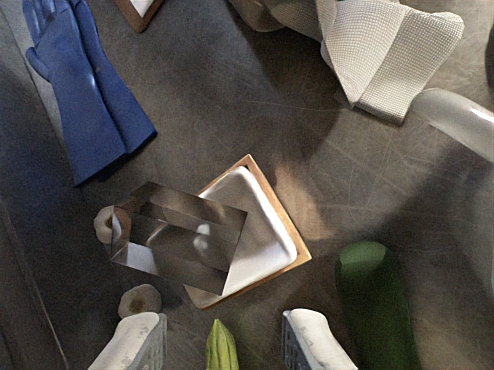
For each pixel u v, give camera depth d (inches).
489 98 7.11
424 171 7.89
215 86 10.70
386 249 7.12
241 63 10.13
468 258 7.61
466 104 7.33
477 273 7.55
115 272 14.27
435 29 6.83
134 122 12.64
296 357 2.85
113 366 2.35
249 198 9.51
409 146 8.00
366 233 8.73
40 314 11.28
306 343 2.78
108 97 13.09
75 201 14.48
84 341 11.66
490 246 7.37
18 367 10.27
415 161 7.96
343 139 8.78
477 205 7.42
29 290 11.50
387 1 7.08
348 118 8.66
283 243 7.99
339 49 6.83
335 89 8.76
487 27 7.01
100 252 14.17
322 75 8.89
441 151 7.67
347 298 7.23
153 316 3.21
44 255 12.09
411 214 8.13
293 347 2.90
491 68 7.04
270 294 10.44
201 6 10.66
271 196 8.53
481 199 7.37
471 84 7.25
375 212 8.56
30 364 10.57
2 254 11.57
